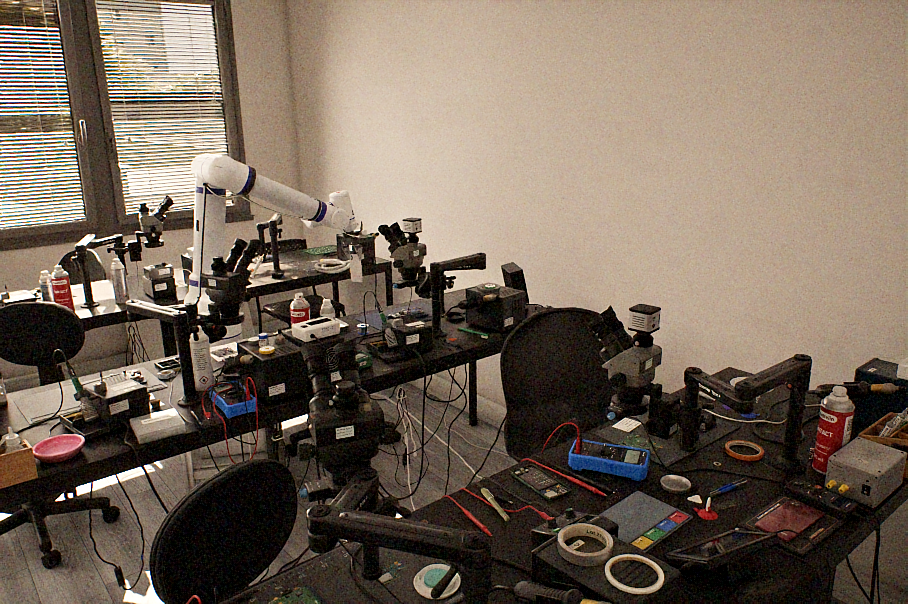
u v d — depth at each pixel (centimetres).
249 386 221.0
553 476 169.8
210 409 210.3
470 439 346.6
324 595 129.7
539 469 172.1
